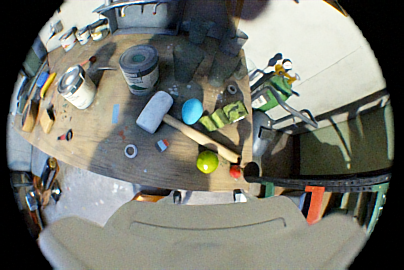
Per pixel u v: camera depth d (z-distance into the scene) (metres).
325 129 1.123
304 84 0.624
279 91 0.548
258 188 1.407
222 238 0.061
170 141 0.340
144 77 0.262
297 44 0.353
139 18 0.321
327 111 0.798
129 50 0.223
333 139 0.971
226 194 1.283
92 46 0.298
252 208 0.103
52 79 0.200
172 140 0.342
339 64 0.268
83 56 0.281
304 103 0.847
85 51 0.285
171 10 0.307
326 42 0.214
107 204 0.918
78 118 0.263
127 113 0.318
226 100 0.414
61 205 0.646
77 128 0.259
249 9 0.270
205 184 0.345
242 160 0.391
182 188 0.327
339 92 0.474
